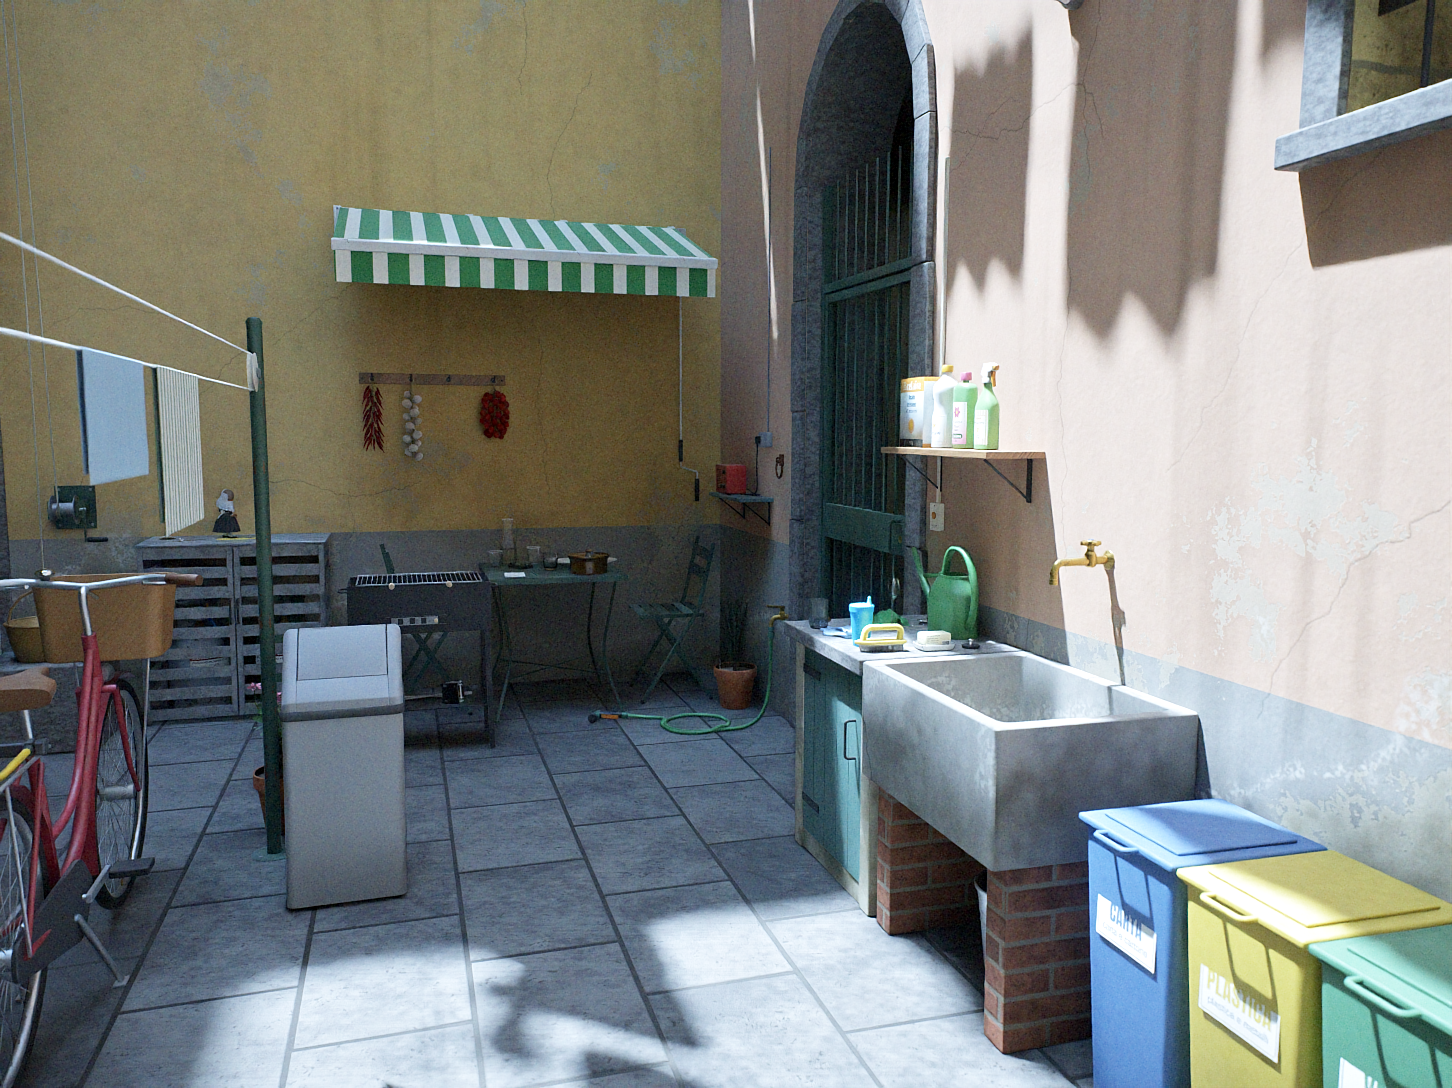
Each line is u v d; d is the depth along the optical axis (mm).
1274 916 1940
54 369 5557
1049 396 3258
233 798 4409
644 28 6230
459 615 4991
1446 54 2295
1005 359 3487
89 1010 2839
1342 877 2092
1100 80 2997
